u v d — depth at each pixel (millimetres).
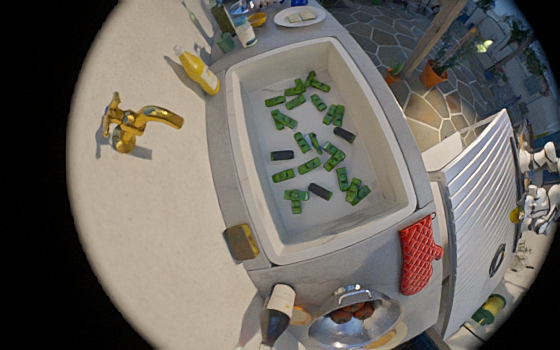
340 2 1788
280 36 440
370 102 388
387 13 1763
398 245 315
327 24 457
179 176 222
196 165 292
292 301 238
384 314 209
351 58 423
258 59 420
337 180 515
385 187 467
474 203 338
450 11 385
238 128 378
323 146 536
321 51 483
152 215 123
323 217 492
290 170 500
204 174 316
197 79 293
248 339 123
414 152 361
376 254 312
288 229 483
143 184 123
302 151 513
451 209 351
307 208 497
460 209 338
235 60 420
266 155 530
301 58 492
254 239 319
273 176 501
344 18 1645
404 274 278
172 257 124
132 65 83
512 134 407
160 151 180
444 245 869
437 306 243
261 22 431
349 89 482
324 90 564
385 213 365
